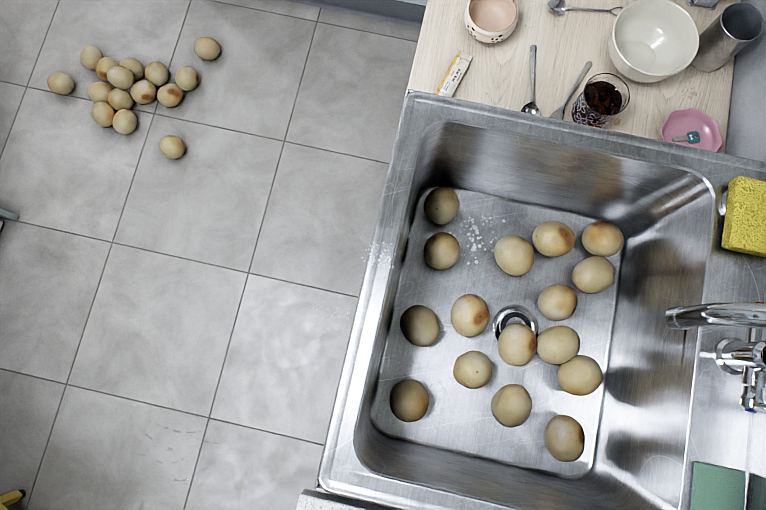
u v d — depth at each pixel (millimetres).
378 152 1804
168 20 1897
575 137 850
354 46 1878
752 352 713
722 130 1022
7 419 1641
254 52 1874
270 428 1637
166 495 1600
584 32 1060
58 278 1723
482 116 856
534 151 894
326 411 1646
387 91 1846
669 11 1002
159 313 1702
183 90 1847
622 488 897
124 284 1720
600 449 1011
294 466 1616
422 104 860
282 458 1620
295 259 1735
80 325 1695
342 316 1701
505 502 757
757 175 838
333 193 1777
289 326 1695
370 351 787
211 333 1691
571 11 1069
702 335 792
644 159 844
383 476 756
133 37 1884
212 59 1869
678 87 1038
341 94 1844
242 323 1697
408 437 1034
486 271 1095
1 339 1687
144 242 1746
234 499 1598
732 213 797
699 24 1064
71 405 1649
